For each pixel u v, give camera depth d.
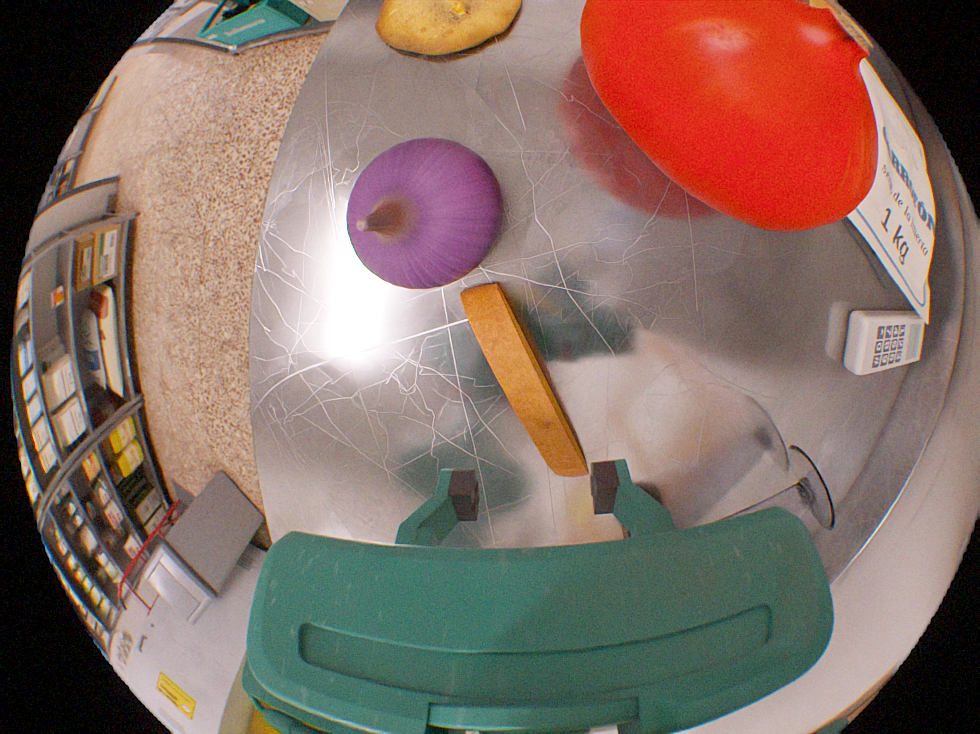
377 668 0.072
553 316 0.207
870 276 0.174
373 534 0.283
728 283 0.192
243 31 0.480
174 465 1.500
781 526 0.092
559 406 0.228
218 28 0.361
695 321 0.203
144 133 0.725
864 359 0.175
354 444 0.247
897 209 0.121
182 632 0.774
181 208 0.939
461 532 0.274
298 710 0.057
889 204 0.124
